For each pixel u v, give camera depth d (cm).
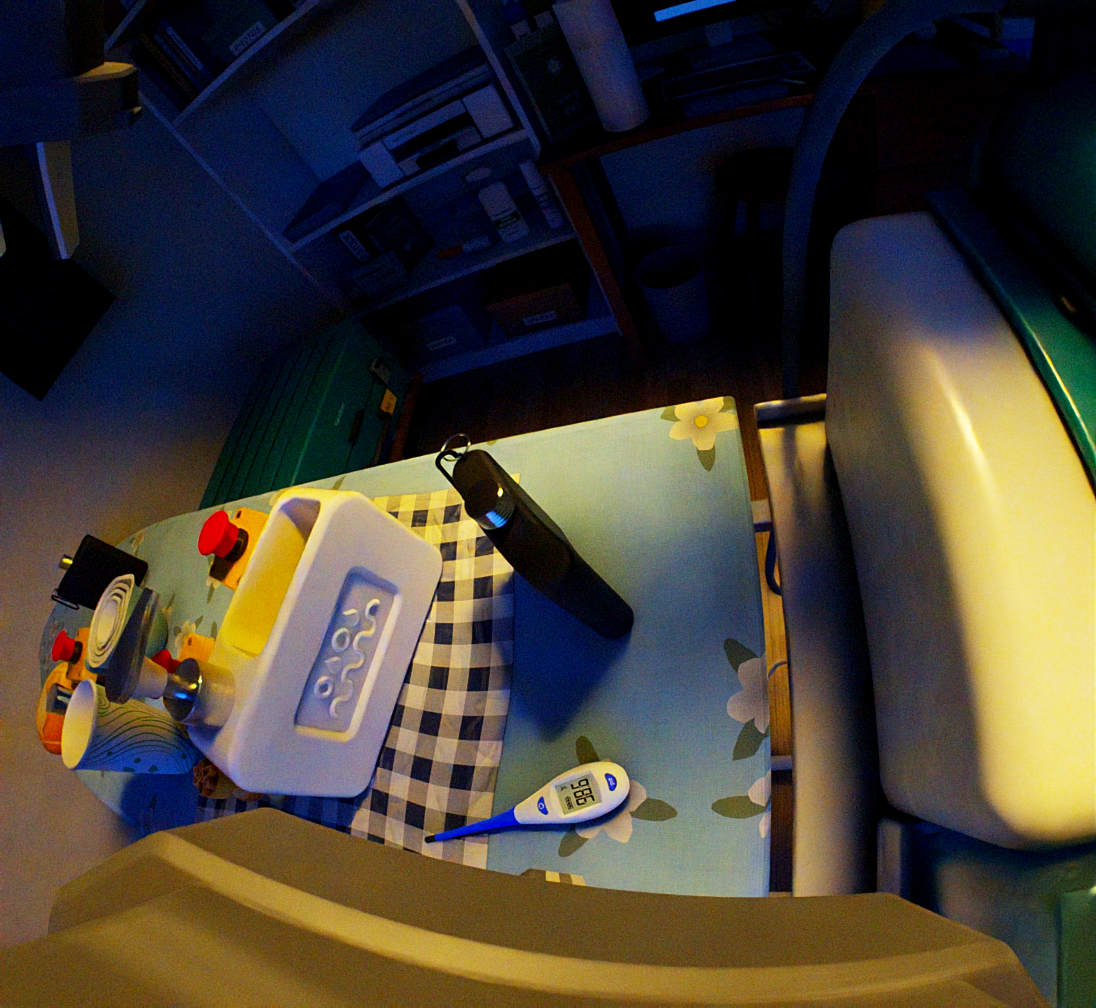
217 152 112.7
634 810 22.5
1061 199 9.3
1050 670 8.1
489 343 178.9
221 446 119.0
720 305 155.1
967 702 9.9
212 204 116.2
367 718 28.5
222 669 22.5
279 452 91.6
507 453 37.5
